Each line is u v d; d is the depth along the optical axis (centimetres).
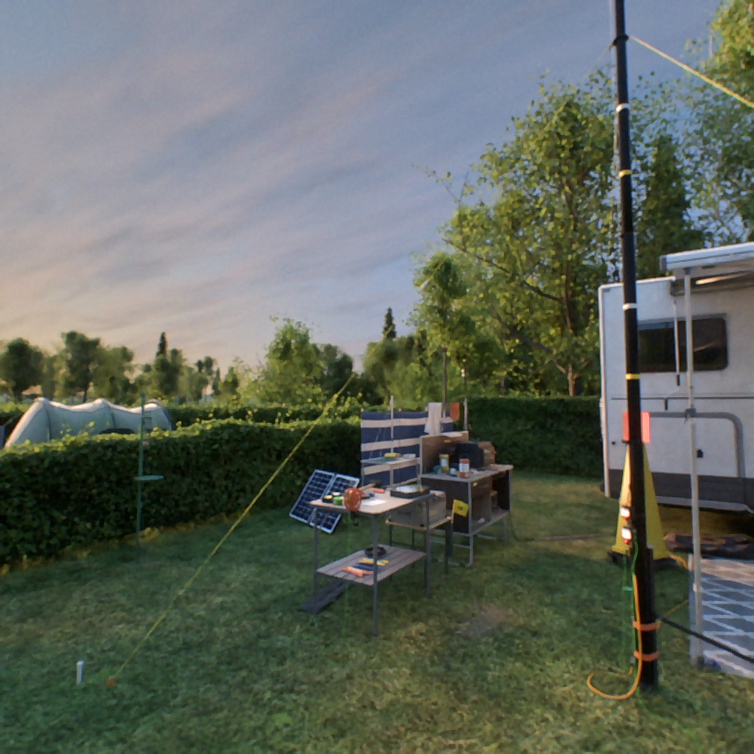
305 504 552.3
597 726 196.6
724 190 1079.0
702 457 449.4
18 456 360.0
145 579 357.8
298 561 404.1
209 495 506.4
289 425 655.9
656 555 378.7
